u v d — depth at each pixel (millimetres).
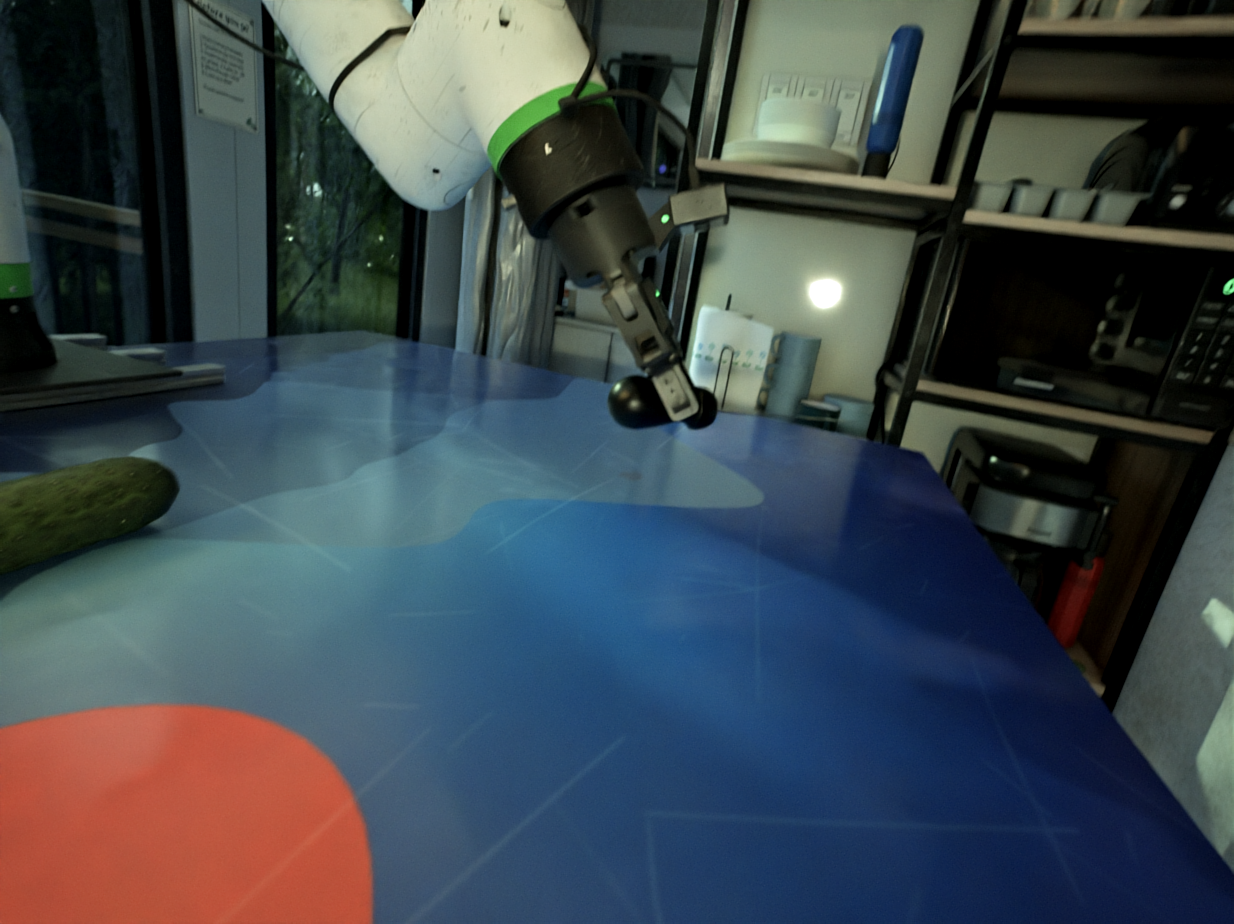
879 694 331
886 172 1017
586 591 388
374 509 452
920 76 1169
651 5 2335
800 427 976
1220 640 838
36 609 296
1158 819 280
